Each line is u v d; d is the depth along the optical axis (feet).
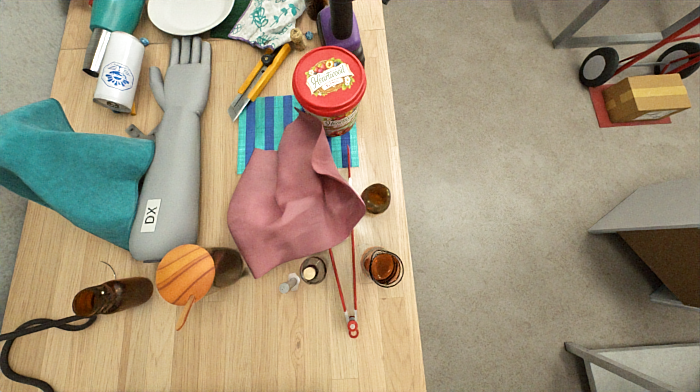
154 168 1.327
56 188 1.069
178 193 1.297
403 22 5.257
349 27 1.366
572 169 4.535
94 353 1.319
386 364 1.291
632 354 3.547
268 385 1.277
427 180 4.527
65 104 1.634
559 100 4.829
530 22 5.216
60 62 1.703
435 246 4.279
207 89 1.581
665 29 4.940
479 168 4.562
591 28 5.165
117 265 1.413
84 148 1.130
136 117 1.608
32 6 1.619
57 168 1.072
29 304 1.375
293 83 1.241
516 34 5.158
